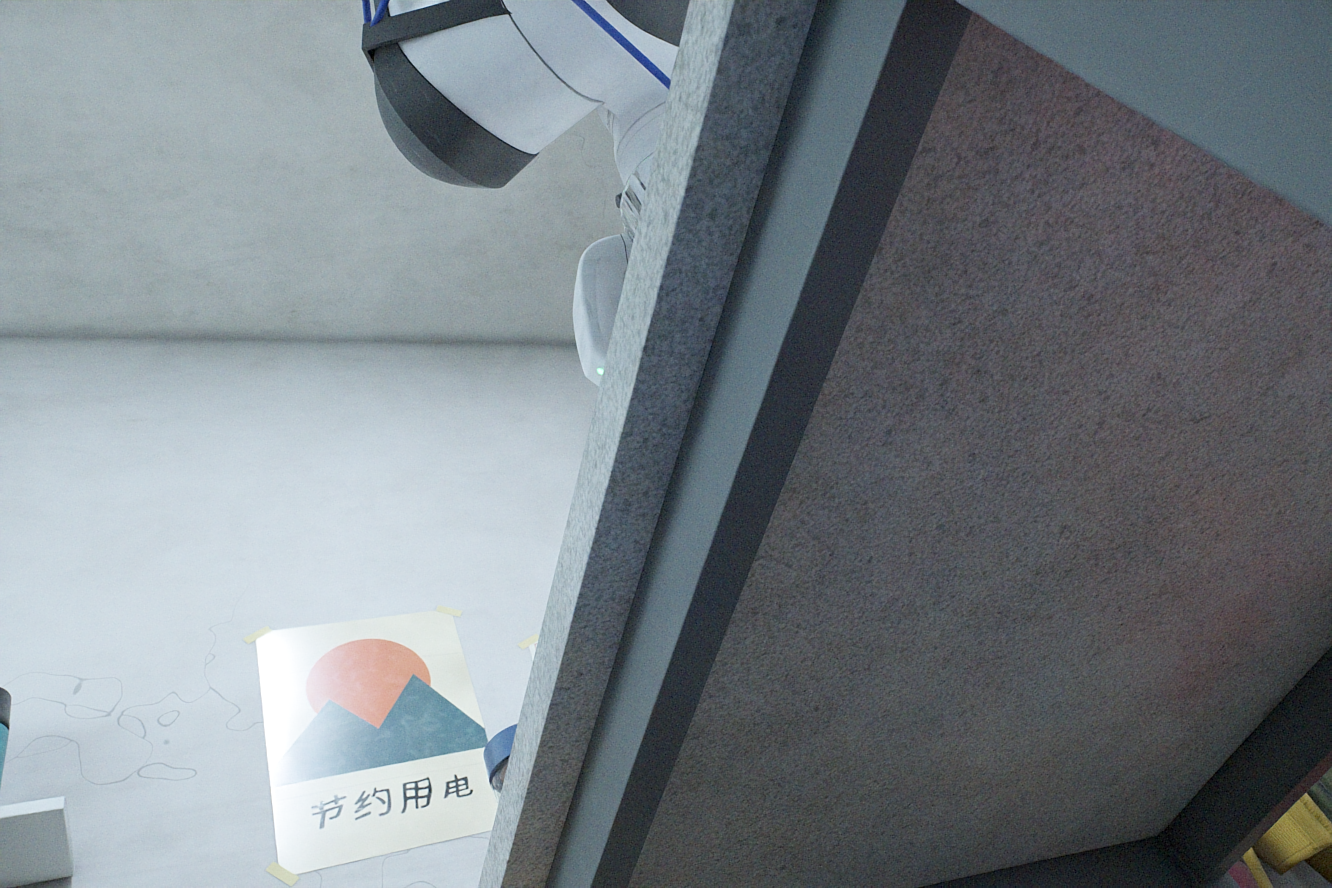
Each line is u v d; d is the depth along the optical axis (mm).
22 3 2099
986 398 522
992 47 394
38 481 2161
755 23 357
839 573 576
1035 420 546
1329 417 634
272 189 2475
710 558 451
